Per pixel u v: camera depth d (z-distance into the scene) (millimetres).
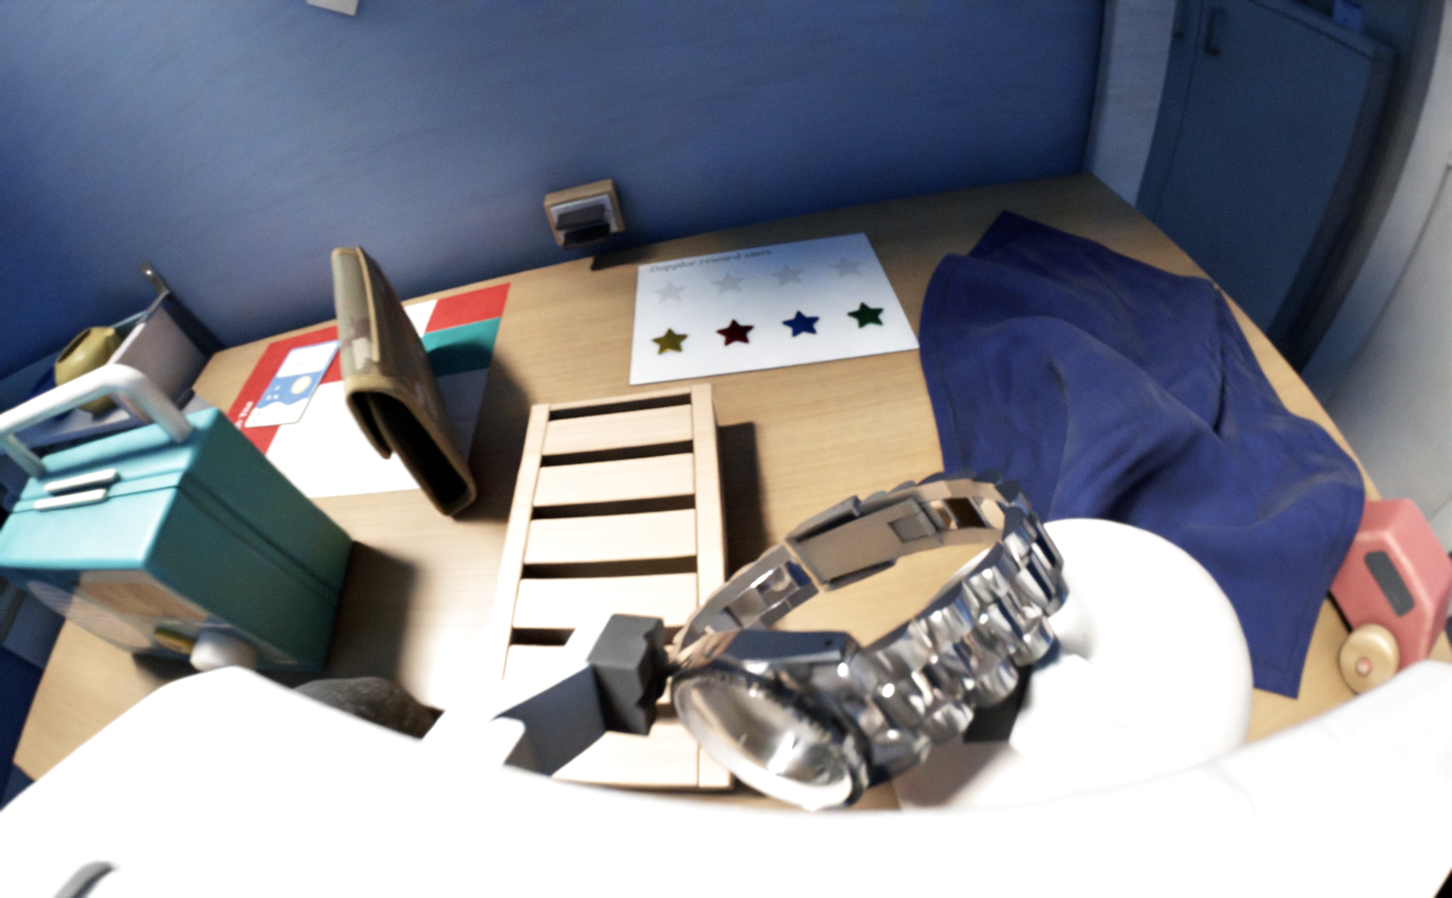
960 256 252
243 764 51
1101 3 232
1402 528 52
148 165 337
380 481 276
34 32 245
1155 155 859
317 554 217
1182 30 646
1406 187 218
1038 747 55
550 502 203
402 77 308
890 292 273
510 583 182
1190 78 675
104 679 211
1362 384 360
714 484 190
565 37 293
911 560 174
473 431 285
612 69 306
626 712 84
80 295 428
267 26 277
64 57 265
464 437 283
